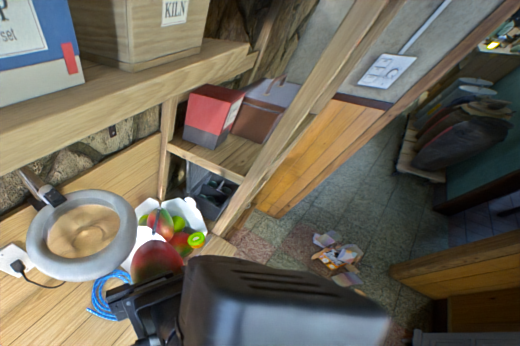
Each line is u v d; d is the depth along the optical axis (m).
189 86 0.253
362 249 1.588
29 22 0.141
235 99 0.440
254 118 0.523
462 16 0.709
